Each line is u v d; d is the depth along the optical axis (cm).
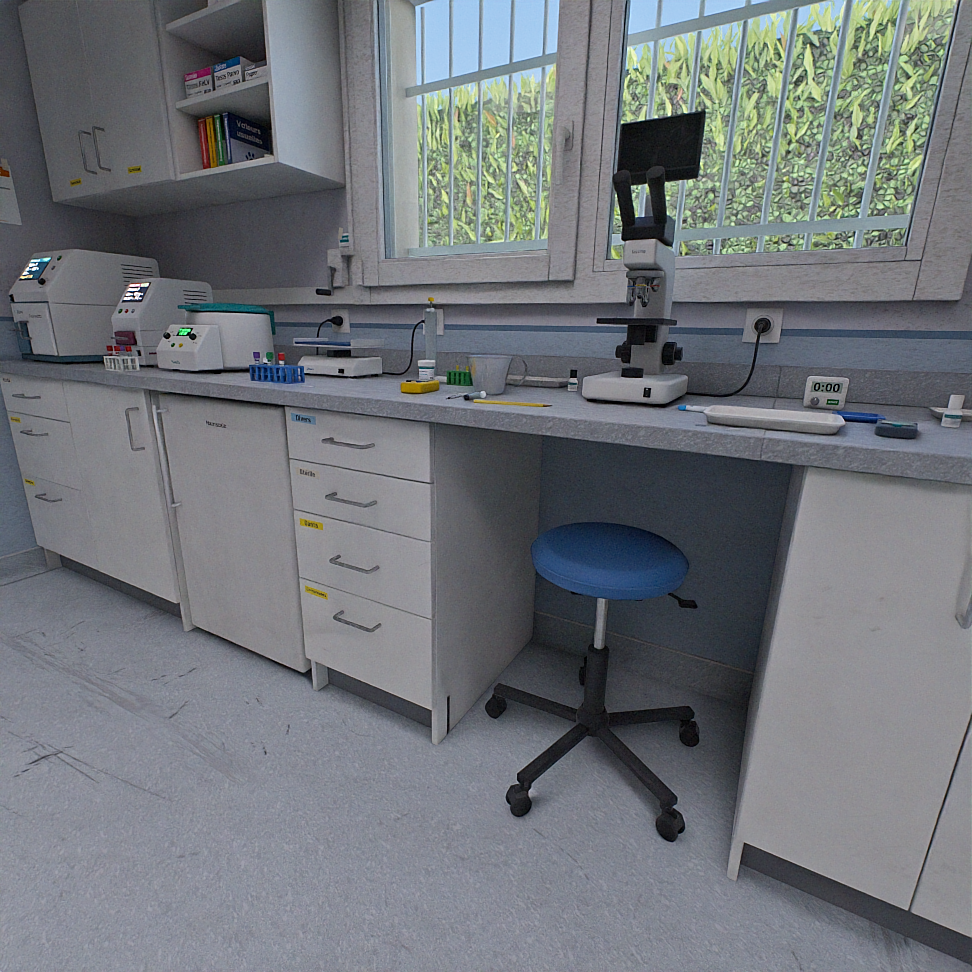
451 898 103.0
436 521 123.5
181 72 176.8
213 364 171.7
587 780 130.8
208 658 175.8
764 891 105.4
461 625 142.2
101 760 133.9
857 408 118.0
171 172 180.7
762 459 83.4
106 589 220.1
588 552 119.0
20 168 210.0
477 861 110.3
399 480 123.2
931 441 81.4
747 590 152.1
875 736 86.6
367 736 143.5
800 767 93.6
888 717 85.0
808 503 83.5
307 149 167.4
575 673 171.7
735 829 105.0
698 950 95.1
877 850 90.5
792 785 95.0
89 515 201.9
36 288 195.2
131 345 193.4
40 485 216.7
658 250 109.6
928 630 79.6
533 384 151.4
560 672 172.1
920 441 81.2
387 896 103.1
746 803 100.1
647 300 119.0
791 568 86.9
